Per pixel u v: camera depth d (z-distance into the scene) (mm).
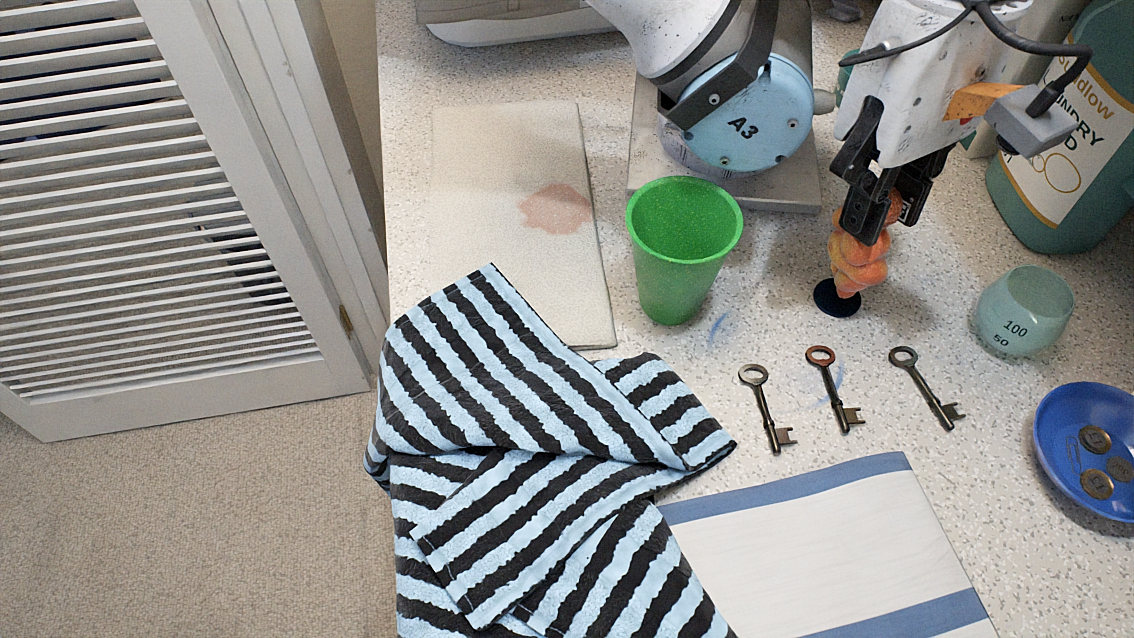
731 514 498
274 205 1099
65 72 2224
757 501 503
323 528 1417
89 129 2074
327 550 1393
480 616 451
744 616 463
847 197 514
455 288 600
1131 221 659
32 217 1041
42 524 1421
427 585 473
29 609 1328
